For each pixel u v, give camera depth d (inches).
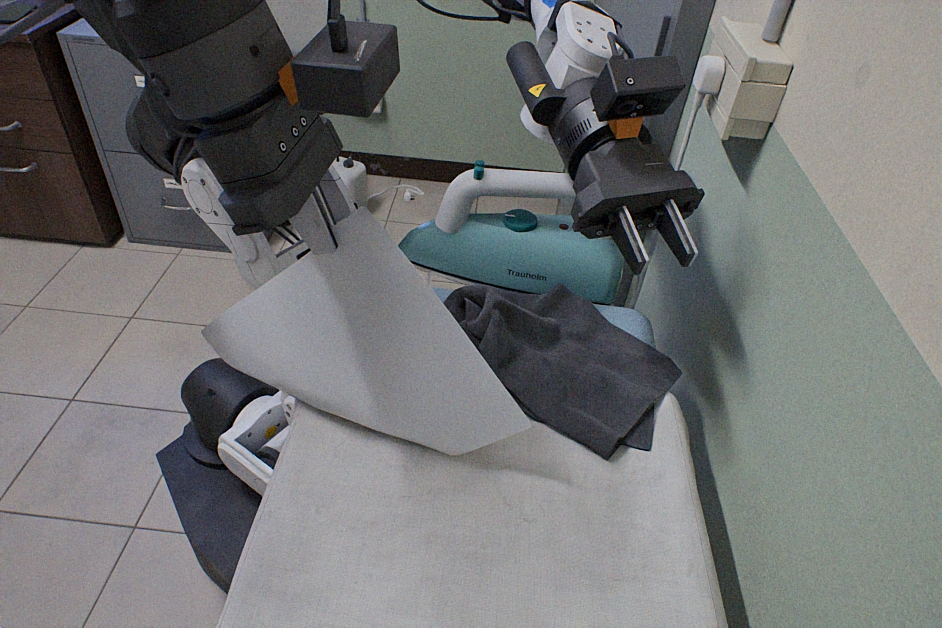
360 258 19.77
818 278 20.28
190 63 14.68
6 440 62.04
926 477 14.57
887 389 16.30
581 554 19.97
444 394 20.53
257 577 18.68
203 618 50.82
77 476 59.61
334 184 34.18
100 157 78.56
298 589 18.54
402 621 18.06
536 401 24.10
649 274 41.35
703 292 30.82
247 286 81.89
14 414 64.43
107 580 52.63
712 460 27.46
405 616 18.17
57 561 53.44
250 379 52.16
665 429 23.87
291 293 21.67
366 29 15.82
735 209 27.85
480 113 96.79
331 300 21.22
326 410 22.89
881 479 16.16
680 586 19.36
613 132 23.30
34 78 69.85
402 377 20.94
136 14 14.00
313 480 21.34
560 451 22.92
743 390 25.06
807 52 22.60
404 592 18.69
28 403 65.59
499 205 100.81
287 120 17.15
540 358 25.16
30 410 64.94
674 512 21.26
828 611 17.81
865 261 17.84
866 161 18.29
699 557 20.06
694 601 18.98
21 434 62.68
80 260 83.59
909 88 16.65
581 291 29.83
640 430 23.73
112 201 84.74
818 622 18.24
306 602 18.28
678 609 18.83
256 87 15.46
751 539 23.00
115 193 81.92
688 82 36.32
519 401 24.11
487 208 99.89
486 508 20.98
